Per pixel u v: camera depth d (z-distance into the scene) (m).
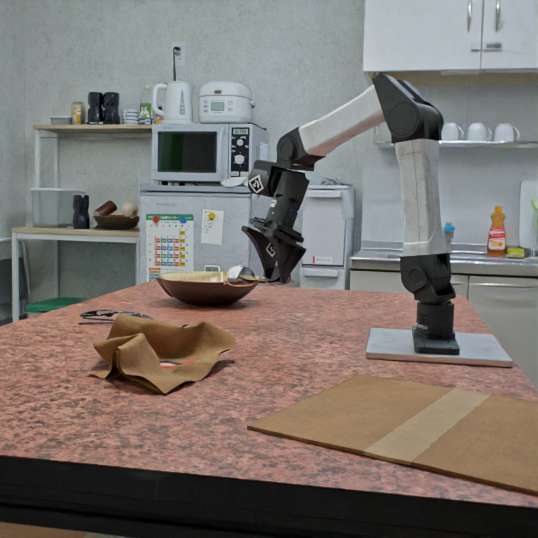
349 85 3.311
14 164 3.625
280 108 3.393
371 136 3.190
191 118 3.091
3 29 3.481
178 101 3.049
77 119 3.468
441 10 2.729
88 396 0.866
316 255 3.049
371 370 1.038
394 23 2.772
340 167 3.352
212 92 2.992
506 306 2.606
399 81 1.239
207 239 2.906
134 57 3.538
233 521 0.645
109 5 3.545
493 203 3.095
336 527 0.617
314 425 0.759
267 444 0.708
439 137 1.201
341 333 1.332
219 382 0.948
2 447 0.682
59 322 1.379
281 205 1.347
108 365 1.010
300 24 3.339
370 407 0.831
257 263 3.046
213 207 2.890
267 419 0.777
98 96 3.403
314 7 3.318
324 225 3.030
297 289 2.005
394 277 2.690
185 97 3.061
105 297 1.747
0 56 3.467
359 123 1.247
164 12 3.484
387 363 1.087
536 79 3.003
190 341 1.083
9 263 3.560
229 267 2.896
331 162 3.359
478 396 0.890
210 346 1.076
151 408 0.822
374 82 1.198
